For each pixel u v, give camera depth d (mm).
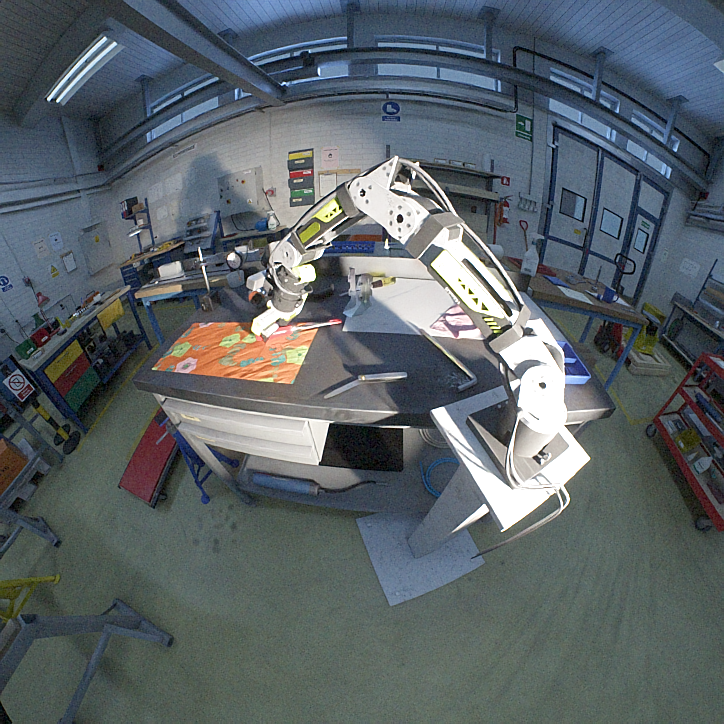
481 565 806
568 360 520
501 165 2200
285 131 2145
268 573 790
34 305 1326
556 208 2373
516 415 286
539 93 1266
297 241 387
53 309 1693
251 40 1086
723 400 1116
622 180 1664
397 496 960
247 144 2220
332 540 958
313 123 2088
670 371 1636
